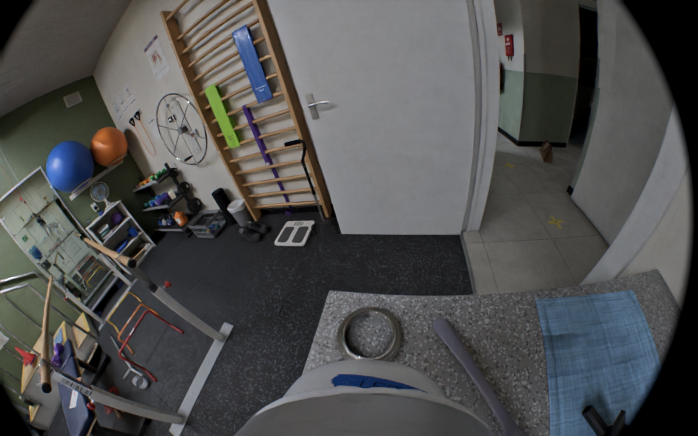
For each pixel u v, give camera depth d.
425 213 1.288
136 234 2.199
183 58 1.180
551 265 0.845
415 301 0.203
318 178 1.662
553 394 0.074
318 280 1.364
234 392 0.840
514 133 2.067
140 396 0.791
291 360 0.957
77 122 1.422
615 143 0.531
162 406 0.752
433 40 0.654
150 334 1.243
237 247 1.916
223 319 1.268
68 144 1.145
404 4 0.583
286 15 0.737
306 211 2.065
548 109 1.562
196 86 1.362
